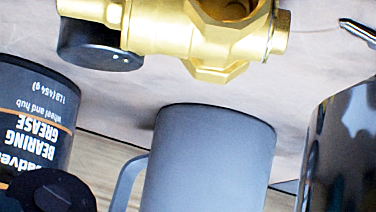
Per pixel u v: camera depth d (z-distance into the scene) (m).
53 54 0.452
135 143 0.615
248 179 0.477
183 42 0.304
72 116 0.494
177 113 0.488
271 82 0.423
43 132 0.467
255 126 0.484
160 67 0.436
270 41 0.304
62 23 0.354
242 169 0.475
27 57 0.467
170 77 0.449
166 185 0.474
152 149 0.500
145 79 0.461
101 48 0.342
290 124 0.487
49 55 0.455
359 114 0.185
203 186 0.467
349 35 0.346
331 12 0.329
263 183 0.489
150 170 0.492
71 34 0.346
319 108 0.205
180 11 0.299
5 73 0.462
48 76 0.475
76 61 0.367
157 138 0.496
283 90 0.431
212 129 0.476
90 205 0.122
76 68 0.468
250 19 0.283
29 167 0.457
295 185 0.641
